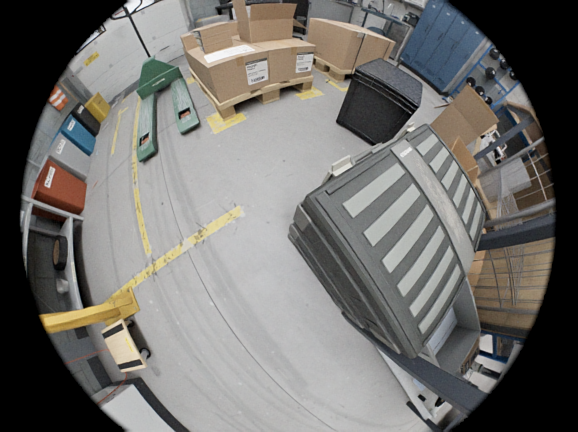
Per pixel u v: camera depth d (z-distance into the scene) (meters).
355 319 0.359
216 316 0.577
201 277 0.623
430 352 0.227
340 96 1.033
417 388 0.293
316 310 0.611
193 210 0.707
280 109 0.932
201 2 0.725
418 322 0.173
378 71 0.538
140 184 0.735
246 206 0.726
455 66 0.881
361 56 0.864
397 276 0.196
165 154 0.801
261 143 0.835
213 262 0.646
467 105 0.394
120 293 0.529
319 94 1.018
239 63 0.572
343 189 0.230
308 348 0.556
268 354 0.540
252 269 0.649
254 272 0.646
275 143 0.838
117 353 0.330
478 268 0.477
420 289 0.190
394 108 0.576
